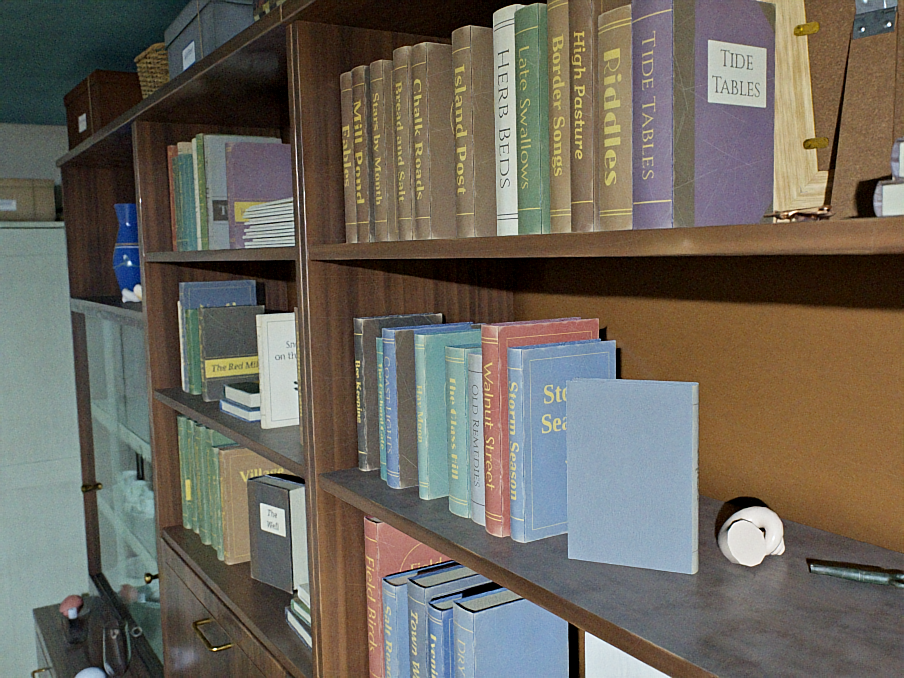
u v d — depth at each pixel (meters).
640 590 0.692
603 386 0.738
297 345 1.240
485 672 0.896
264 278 1.923
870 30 0.616
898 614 0.636
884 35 0.609
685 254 0.549
